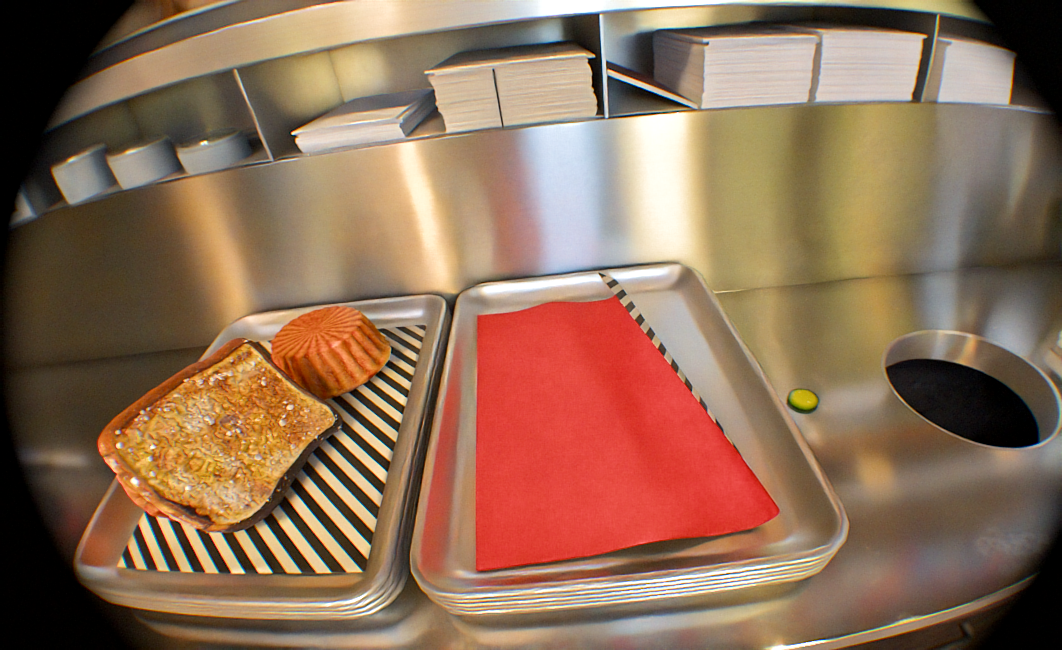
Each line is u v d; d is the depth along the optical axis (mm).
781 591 261
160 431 259
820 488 263
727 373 373
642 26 528
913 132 406
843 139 410
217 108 554
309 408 340
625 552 265
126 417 249
